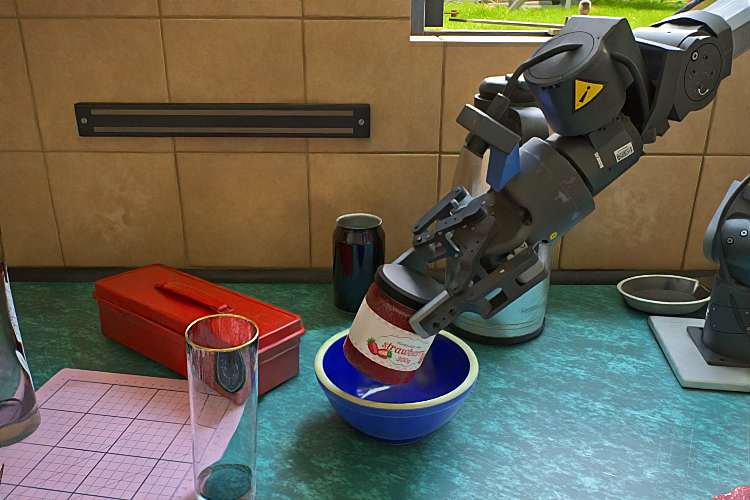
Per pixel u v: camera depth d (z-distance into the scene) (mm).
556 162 484
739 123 844
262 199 884
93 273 915
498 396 664
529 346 756
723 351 707
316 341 764
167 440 592
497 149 494
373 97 832
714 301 708
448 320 491
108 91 830
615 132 484
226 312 677
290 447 588
